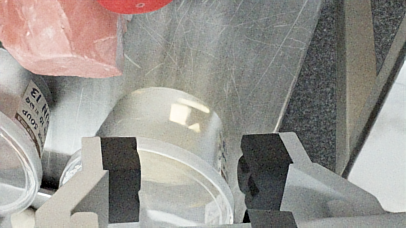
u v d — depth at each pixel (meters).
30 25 0.347
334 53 1.492
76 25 0.350
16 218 0.557
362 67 0.681
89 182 0.146
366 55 0.699
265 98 0.439
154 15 0.406
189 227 0.125
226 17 0.399
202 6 0.396
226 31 0.406
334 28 1.444
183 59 0.427
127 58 0.434
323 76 1.544
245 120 0.456
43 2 0.345
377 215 0.133
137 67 0.438
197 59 0.425
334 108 1.608
